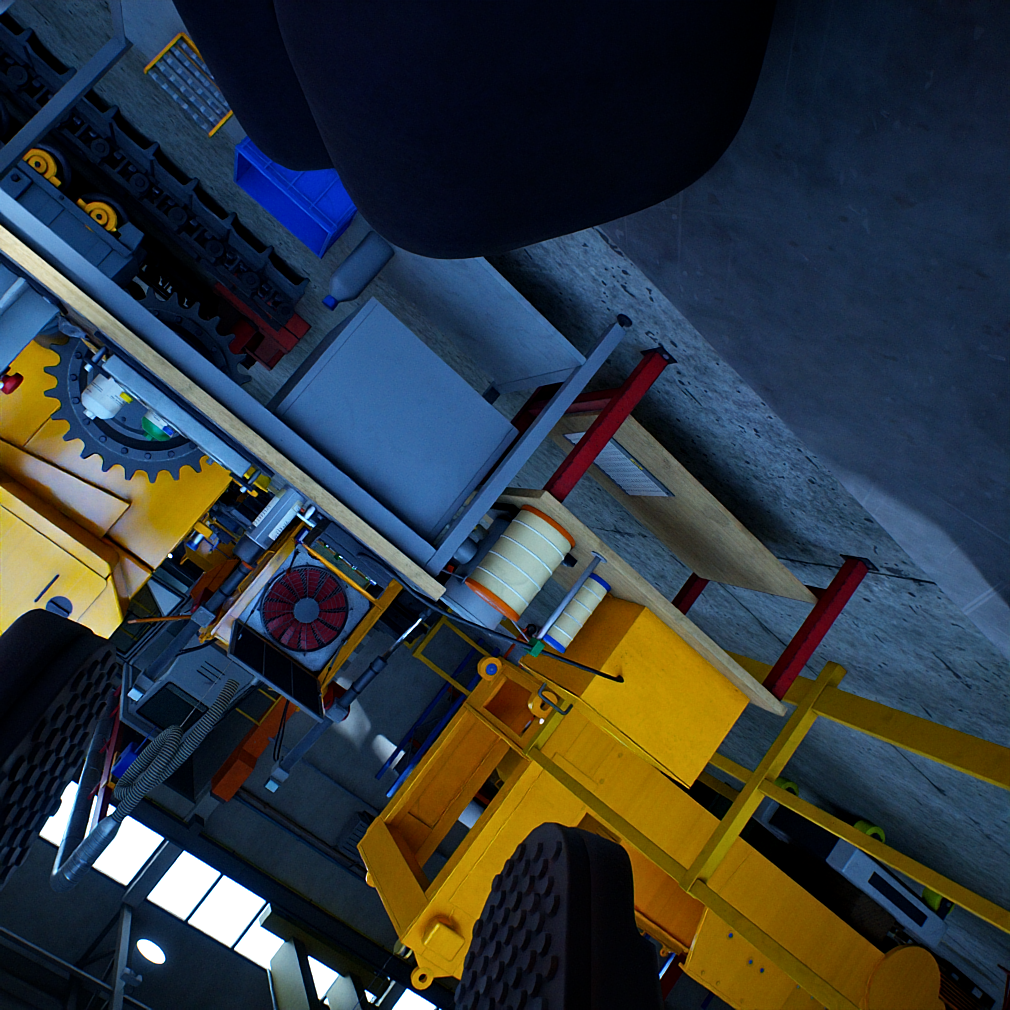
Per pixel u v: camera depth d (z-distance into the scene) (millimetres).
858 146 144
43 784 110
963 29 116
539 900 116
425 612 8615
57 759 114
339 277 2311
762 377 226
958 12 115
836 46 131
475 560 2453
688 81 109
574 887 110
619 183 124
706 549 2782
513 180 118
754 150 160
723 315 213
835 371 202
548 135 112
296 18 104
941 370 177
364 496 2014
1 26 3406
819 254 172
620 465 2634
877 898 6085
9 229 1741
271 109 136
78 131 3681
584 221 131
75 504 4097
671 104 112
